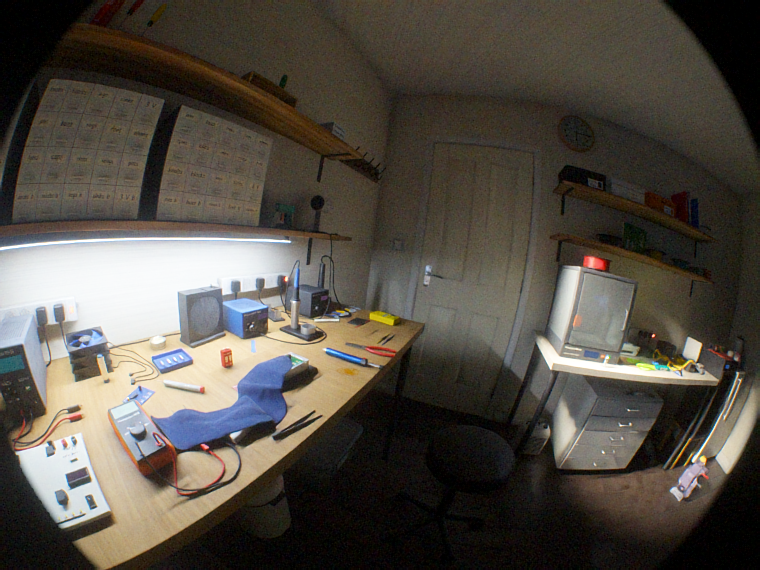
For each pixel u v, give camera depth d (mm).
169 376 408
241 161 580
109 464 134
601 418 871
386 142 1781
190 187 462
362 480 1050
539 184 1383
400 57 1177
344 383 567
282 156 924
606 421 855
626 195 968
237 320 688
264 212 918
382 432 1480
